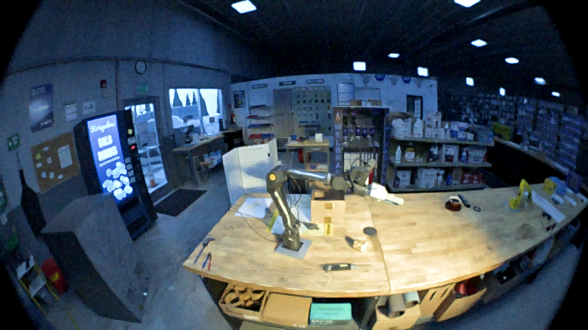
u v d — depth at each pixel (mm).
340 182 746
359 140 2841
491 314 599
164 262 1763
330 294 695
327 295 700
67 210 801
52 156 1048
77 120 1456
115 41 1767
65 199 1272
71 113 1317
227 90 6083
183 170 4172
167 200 3315
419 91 5085
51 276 584
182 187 3946
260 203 1471
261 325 1157
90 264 677
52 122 989
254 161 2663
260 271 825
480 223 834
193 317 1155
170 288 1419
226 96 6013
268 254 940
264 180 2779
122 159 1890
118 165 1823
